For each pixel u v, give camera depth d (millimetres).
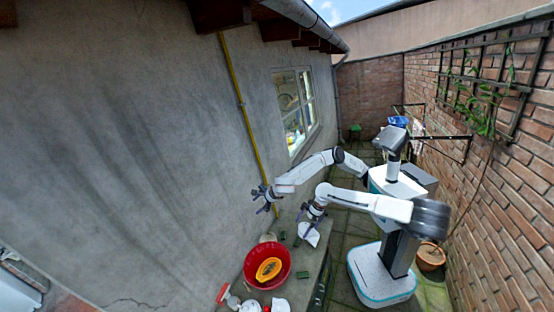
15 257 1571
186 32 623
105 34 395
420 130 1303
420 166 2048
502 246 647
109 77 417
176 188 623
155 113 546
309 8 772
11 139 259
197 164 710
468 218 951
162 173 574
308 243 1034
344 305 1230
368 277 1185
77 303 1611
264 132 1168
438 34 2785
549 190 458
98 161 404
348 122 3925
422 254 1256
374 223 1890
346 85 3530
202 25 630
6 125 251
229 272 870
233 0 521
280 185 661
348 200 560
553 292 392
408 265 1033
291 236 1119
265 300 771
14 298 1390
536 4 1877
